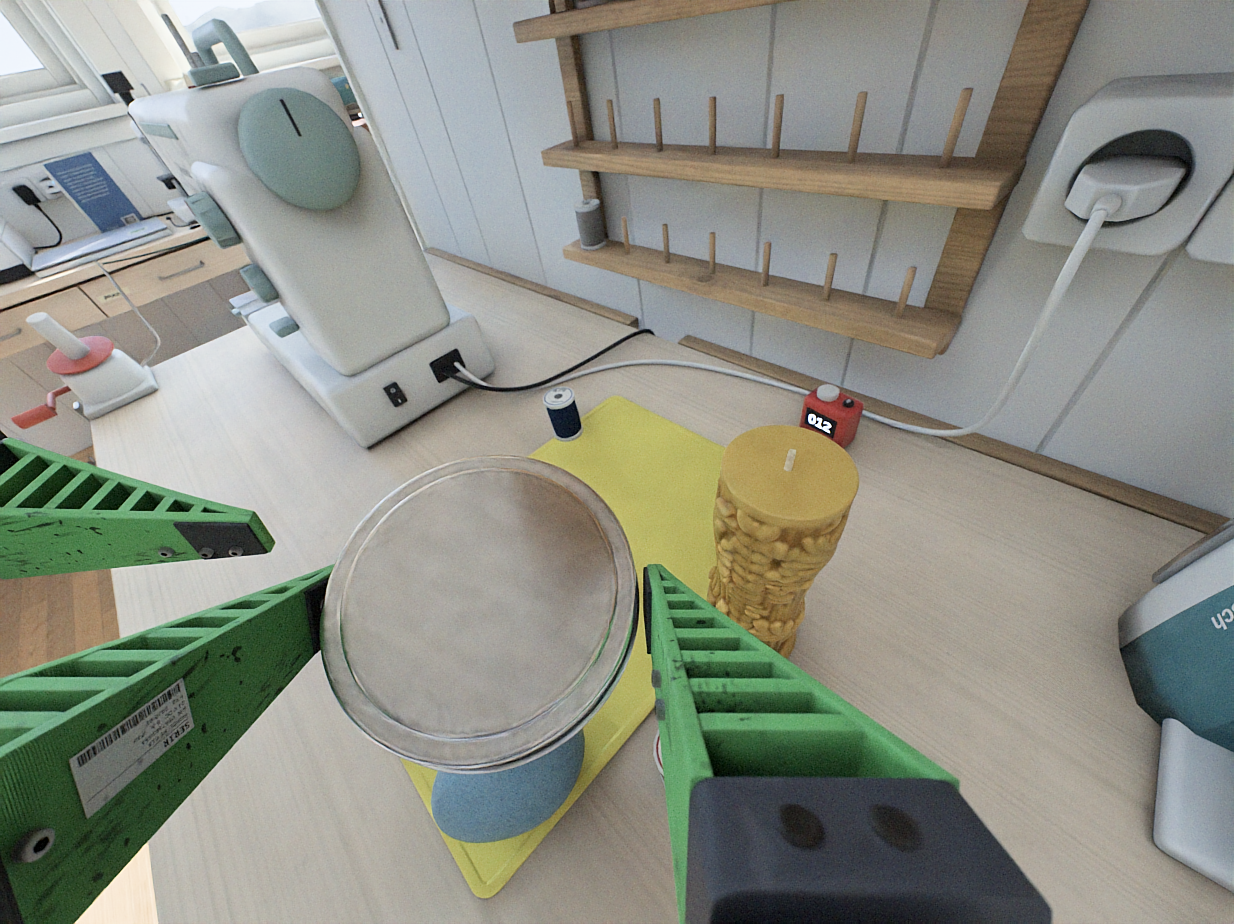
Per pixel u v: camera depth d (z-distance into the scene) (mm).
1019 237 294
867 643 278
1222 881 188
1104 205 204
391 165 843
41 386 1609
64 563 137
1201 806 200
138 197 1575
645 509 372
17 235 1356
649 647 115
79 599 1424
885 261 357
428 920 222
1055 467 345
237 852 254
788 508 162
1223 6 204
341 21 693
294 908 233
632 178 481
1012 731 238
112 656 82
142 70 1469
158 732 77
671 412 453
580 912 216
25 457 137
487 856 234
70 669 80
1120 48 228
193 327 1812
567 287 676
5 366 1536
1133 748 226
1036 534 309
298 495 453
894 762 58
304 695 310
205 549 137
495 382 539
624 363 518
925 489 347
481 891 225
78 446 1736
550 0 390
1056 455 351
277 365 657
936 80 280
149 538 134
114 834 70
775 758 63
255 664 98
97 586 1450
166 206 1627
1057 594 281
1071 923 191
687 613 98
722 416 438
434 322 468
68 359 614
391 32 619
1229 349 260
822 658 276
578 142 475
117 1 1378
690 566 330
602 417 461
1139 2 218
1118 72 233
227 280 1821
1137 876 197
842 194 302
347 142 340
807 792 52
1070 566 291
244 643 95
